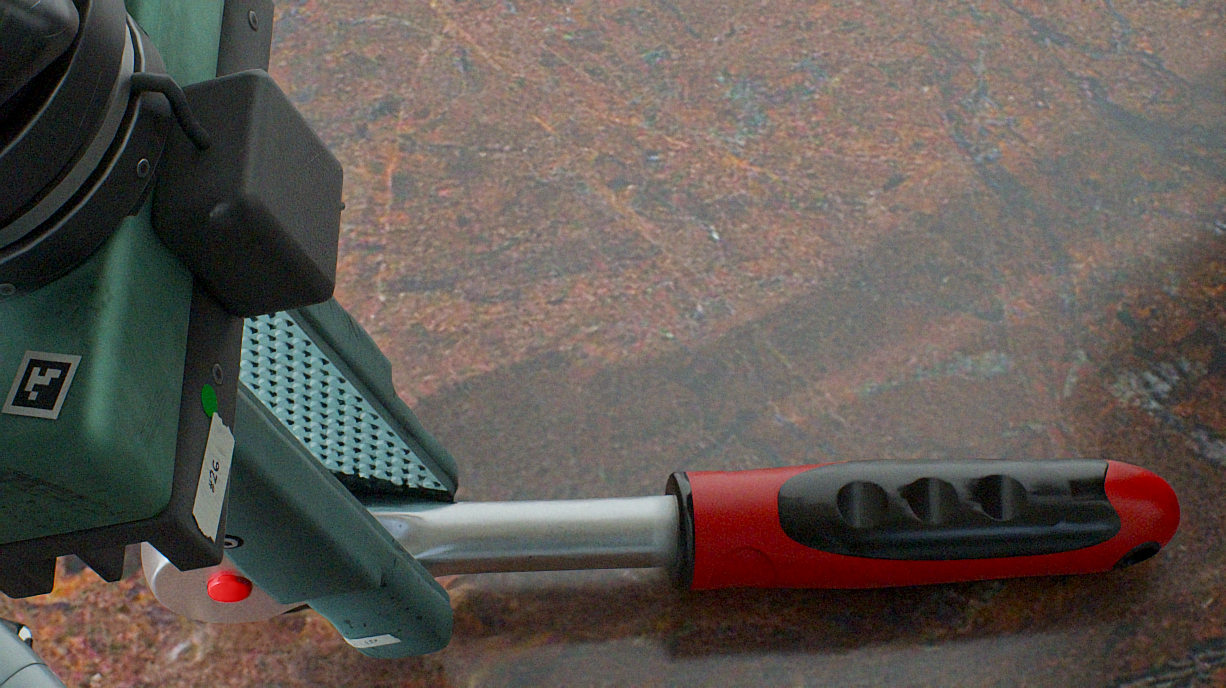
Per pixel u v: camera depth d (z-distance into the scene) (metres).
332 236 0.495
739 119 0.720
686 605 0.630
